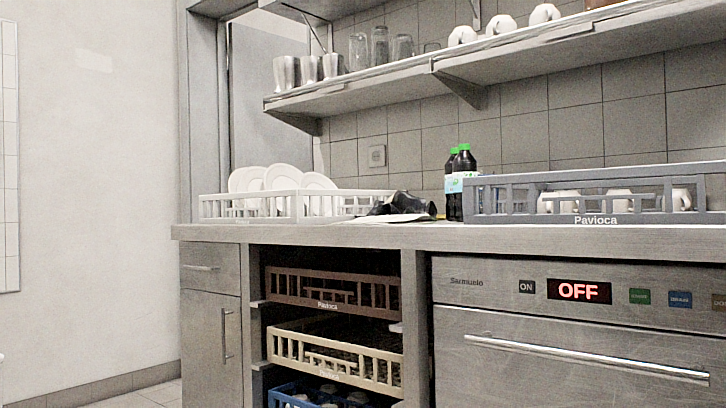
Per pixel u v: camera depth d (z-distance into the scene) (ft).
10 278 7.367
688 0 3.563
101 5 8.469
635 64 4.414
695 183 3.879
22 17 7.594
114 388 8.429
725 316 2.419
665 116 4.268
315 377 5.189
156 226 9.090
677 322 2.548
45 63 7.811
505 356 3.153
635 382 2.675
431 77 4.899
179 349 9.362
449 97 5.635
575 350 2.713
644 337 2.646
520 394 3.091
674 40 3.957
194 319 5.323
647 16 3.516
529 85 5.036
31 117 7.649
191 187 9.203
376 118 6.322
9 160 7.397
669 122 4.249
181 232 5.320
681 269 2.537
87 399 8.107
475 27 5.398
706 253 2.315
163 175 9.217
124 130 8.703
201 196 5.493
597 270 2.795
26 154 7.586
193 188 9.230
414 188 5.953
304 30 11.980
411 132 5.975
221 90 9.691
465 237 3.125
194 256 5.315
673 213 2.597
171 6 9.425
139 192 8.872
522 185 4.110
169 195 9.294
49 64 7.853
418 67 4.771
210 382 5.134
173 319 9.288
